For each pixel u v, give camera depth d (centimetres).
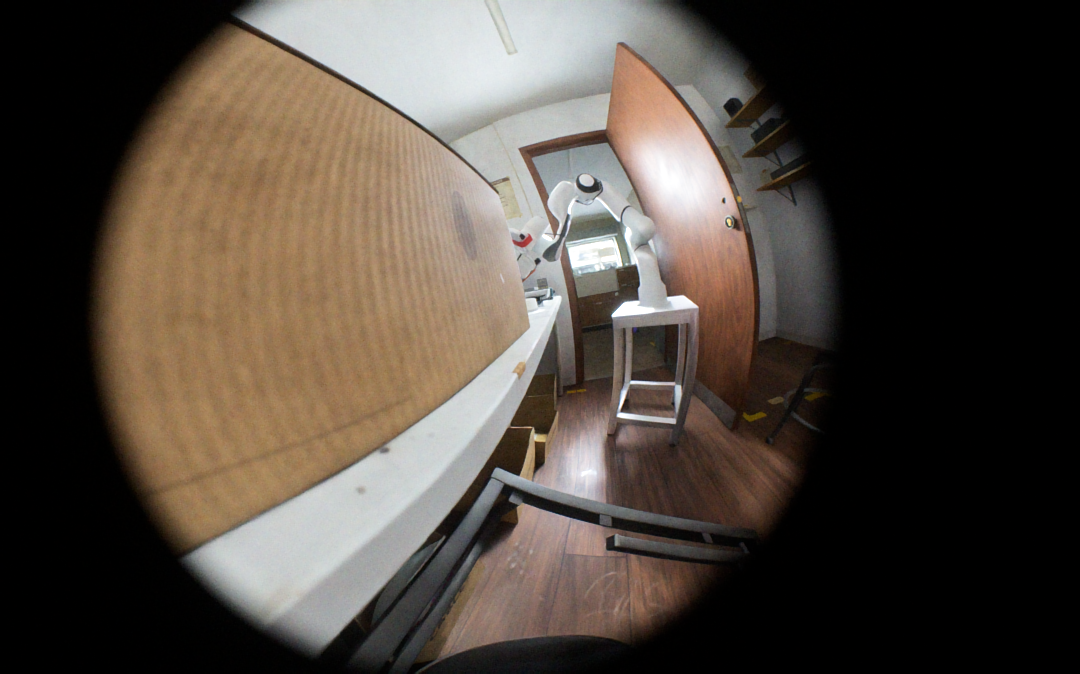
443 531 36.1
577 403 105.0
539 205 129.3
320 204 5.2
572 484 45.9
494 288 18.4
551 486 49.2
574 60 41.8
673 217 54.5
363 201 7.1
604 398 96.7
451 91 84.5
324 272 5.6
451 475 5.2
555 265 131.6
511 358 16.4
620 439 56.9
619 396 60.4
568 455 63.7
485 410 8.7
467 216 16.5
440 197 12.9
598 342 208.2
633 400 78.8
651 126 33.6
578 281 266.6
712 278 35.4
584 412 92.3
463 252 14.7
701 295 45.4
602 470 45.6
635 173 74.2
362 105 6.0
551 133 107.0
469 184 17.9
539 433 88.5
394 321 8.3
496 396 10.0
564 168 215.0
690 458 23.0
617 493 31.4
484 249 18.2
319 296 5.4
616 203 56.1
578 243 487.1
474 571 16.7
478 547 14.9
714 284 34.6
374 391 6.6
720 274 29.8
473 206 17.9
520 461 66.9
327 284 5.7
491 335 16.2
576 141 100.4
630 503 24.6
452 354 11.4
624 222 56.9
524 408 100.5
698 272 45.3
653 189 62.8
